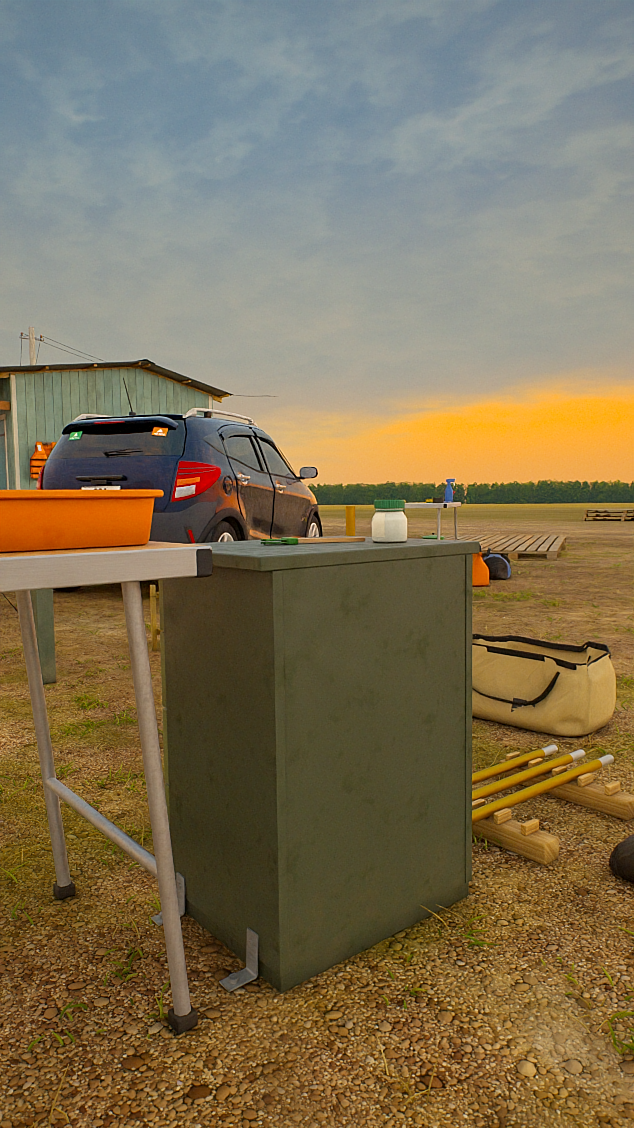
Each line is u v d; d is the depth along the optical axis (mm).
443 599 1361
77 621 4930
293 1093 977
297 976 1194
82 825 1801
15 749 2368
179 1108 956
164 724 1429
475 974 1216
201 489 5890
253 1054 1047
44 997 1175
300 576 1152
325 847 1214
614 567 8001
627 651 3728
